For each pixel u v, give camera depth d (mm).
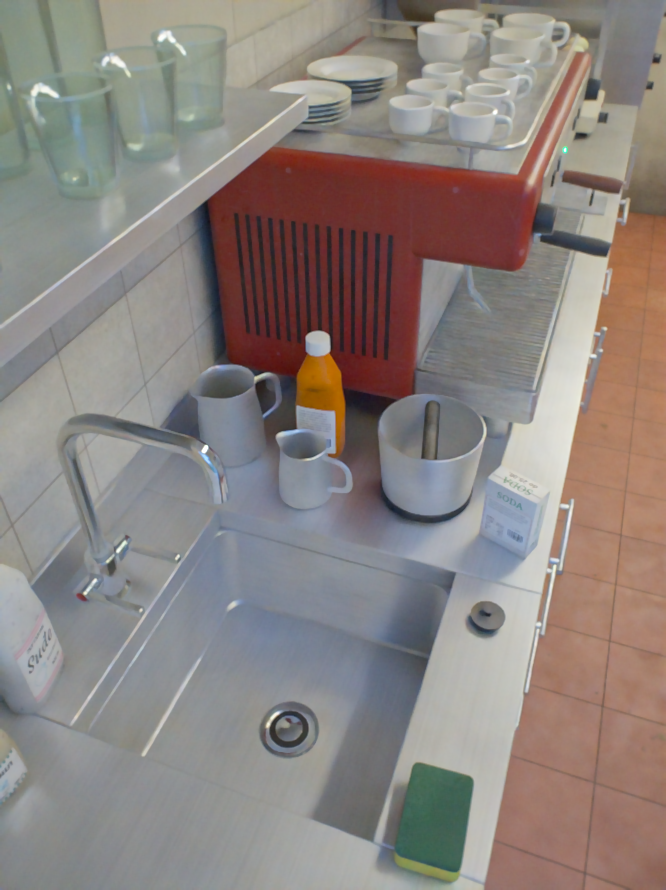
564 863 1565
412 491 1051
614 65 2942
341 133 990
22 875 735
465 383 1145
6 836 763
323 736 1062
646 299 3324
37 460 906
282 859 742
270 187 1045
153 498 1133
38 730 850
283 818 772
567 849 1586
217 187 687
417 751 825
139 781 804
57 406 920
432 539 1062
